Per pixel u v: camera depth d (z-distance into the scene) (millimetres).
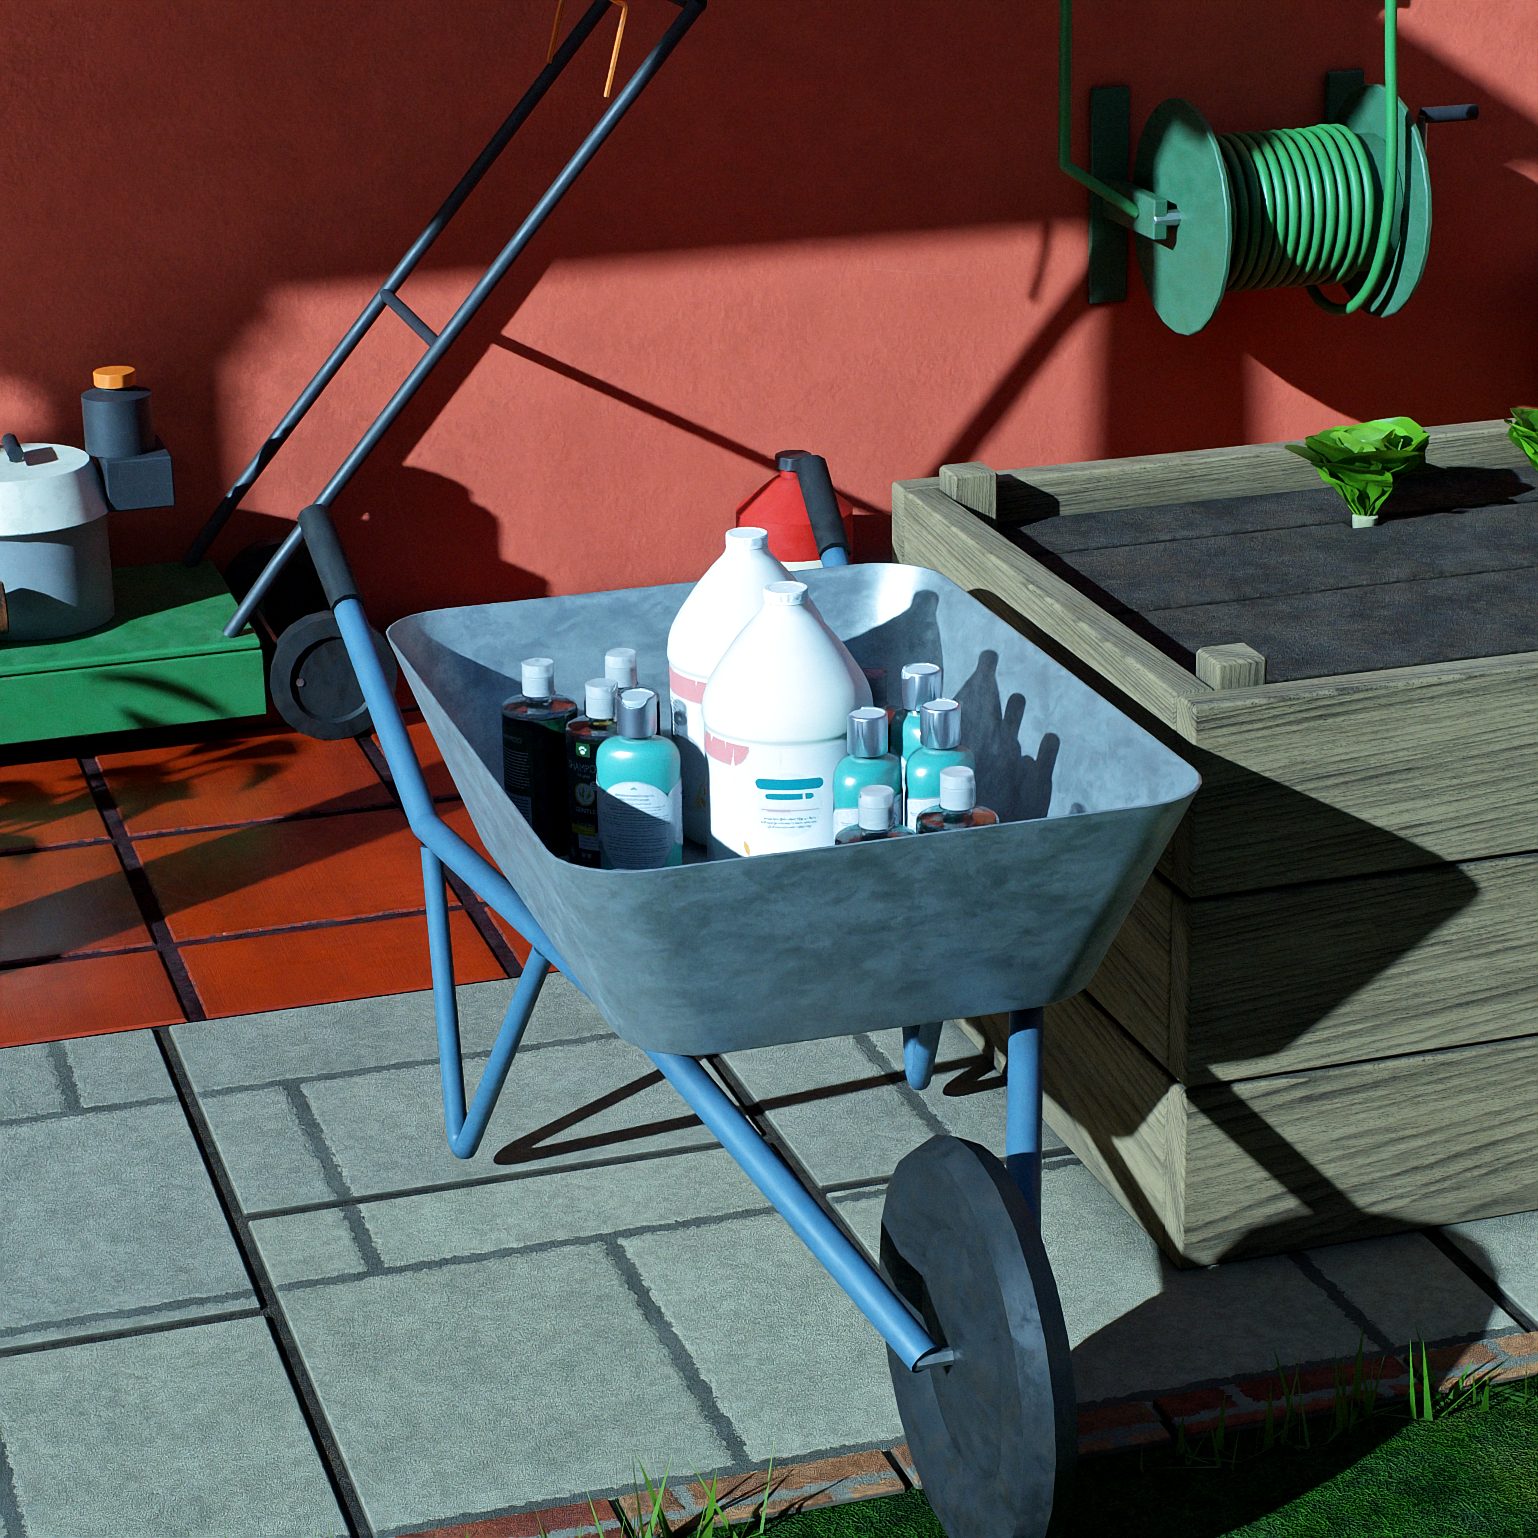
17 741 4703
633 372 5274
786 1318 3320
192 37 4928
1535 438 3912
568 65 5099
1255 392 5591
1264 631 3551
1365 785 3281
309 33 4975
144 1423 3162
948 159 5316
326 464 5178
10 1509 3033
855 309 5347
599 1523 2985
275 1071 3846
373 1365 3251
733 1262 3424
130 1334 3323
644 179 5186
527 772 3392
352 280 5104
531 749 3383
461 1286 3389
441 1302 3360
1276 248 5193
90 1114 3754
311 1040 3920
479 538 5284
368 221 5084
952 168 5322
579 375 5250
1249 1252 3407
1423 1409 3149
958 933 2991
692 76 5158
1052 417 5500
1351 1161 3409
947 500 3841
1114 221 5373
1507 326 5688
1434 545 3816
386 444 5196
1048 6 5287
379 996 4059
